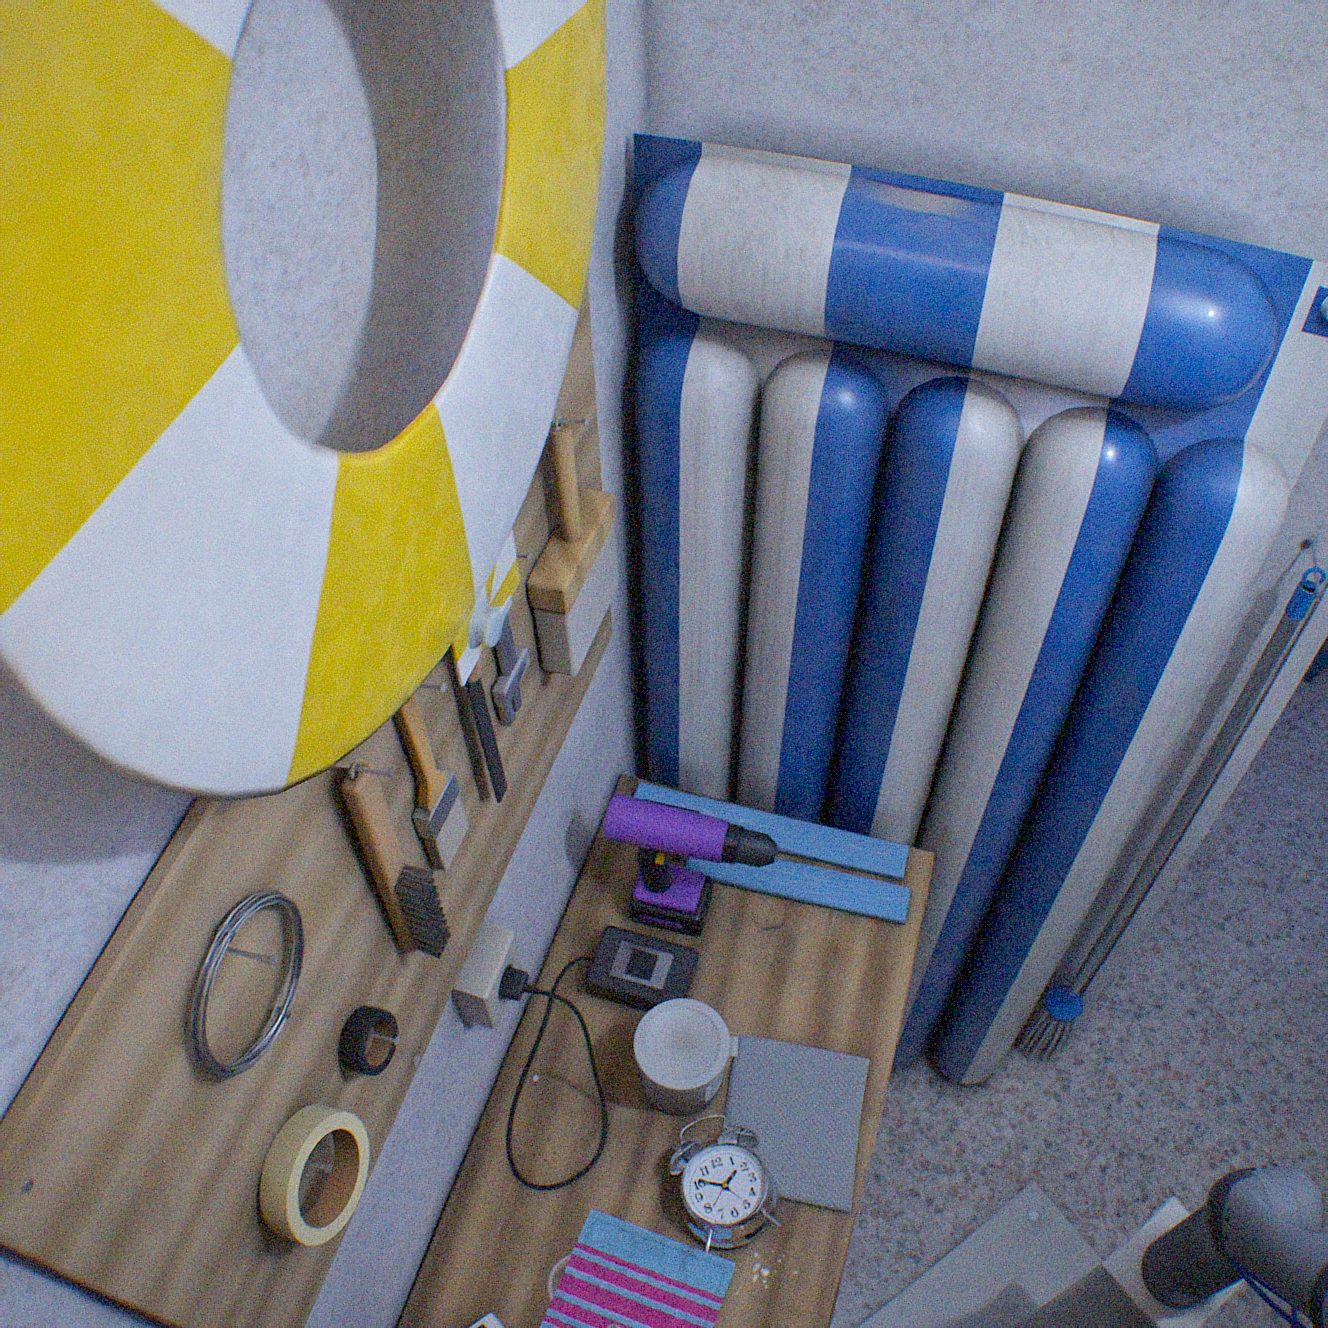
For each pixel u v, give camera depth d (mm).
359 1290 1104
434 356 830
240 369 444
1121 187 1056
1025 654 1343
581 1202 1330
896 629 1382
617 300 1204
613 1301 1257
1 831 505
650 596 1481
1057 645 1318
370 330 732
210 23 366
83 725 401
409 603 645
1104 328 1003
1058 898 1677
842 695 1568
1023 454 1222
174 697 450
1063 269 998
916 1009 2050
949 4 975
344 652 584
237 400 447
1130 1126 2216
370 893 901
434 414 625
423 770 919
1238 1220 1075
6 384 325
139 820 611
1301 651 1408
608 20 980
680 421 1244
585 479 1193
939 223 1020
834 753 1676
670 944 1500
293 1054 823
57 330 340
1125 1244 1363
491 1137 1378
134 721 429
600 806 1651
